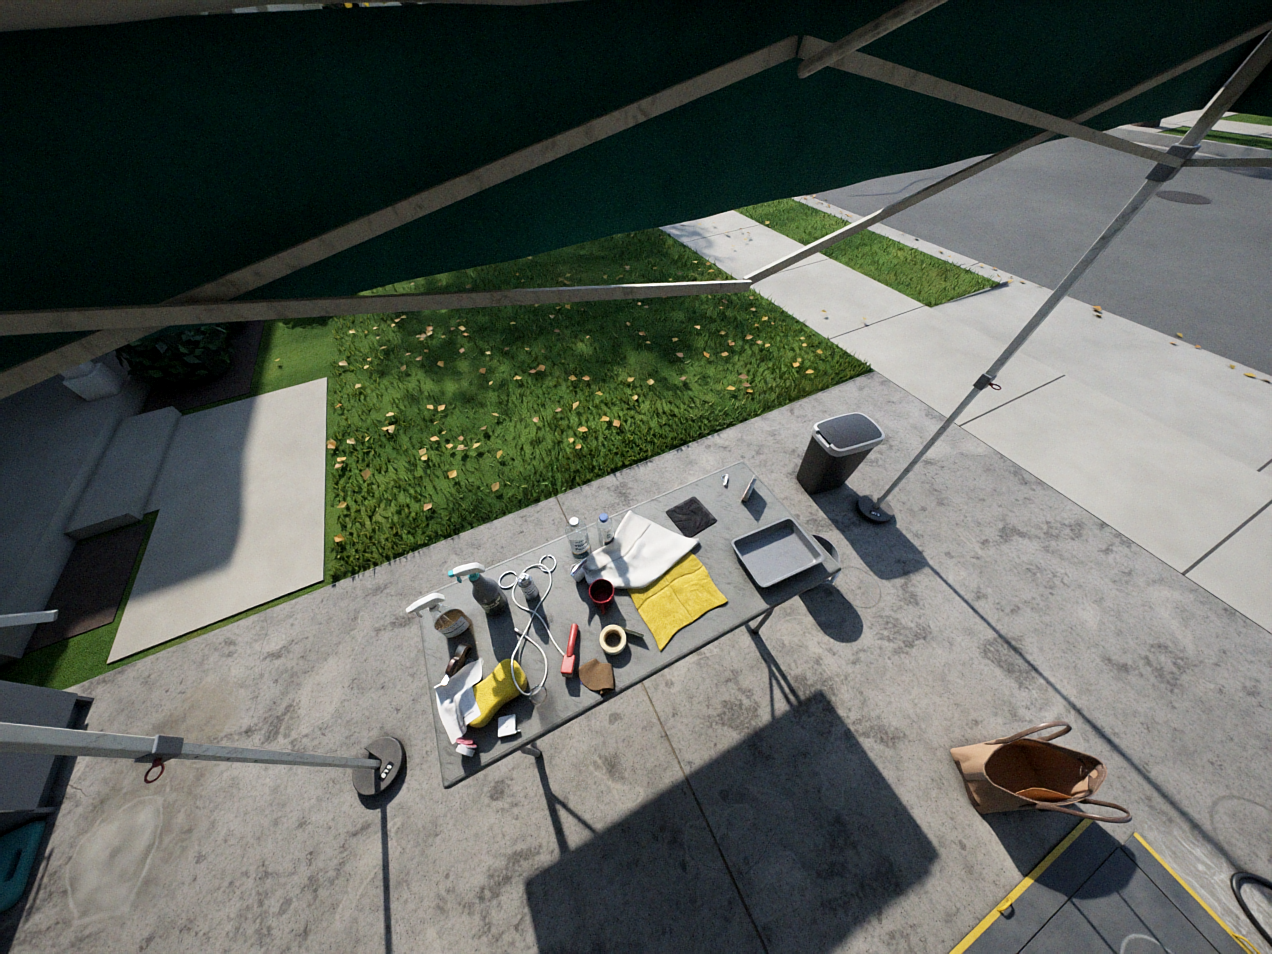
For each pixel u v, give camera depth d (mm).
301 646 2051
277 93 351
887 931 1370
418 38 365
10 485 2609
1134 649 1922
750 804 1598
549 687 1232
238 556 2396
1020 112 680
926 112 666
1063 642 1953
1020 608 2066
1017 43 646
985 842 1505
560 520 2504
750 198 639
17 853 1545
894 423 2971
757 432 2953
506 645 1317
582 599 1410
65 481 2617
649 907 1424
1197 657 1890
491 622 1367
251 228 404
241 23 318
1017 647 1945
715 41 466
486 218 491
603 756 1715
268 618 2151
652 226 595
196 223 385
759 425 3000
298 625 2122
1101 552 2253
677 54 459
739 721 1783
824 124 599
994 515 2432
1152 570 2175
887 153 695
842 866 1476
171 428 3130
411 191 443
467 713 1141
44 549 2325
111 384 3199
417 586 2246
